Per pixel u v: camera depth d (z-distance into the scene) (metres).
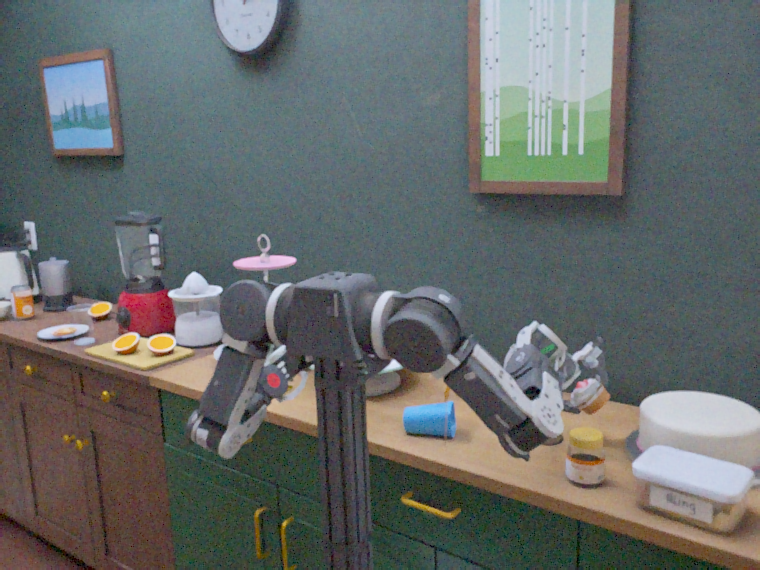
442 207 1.763
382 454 1.408
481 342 1.766
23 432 2.494
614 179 1.464
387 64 1.786
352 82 1.864
